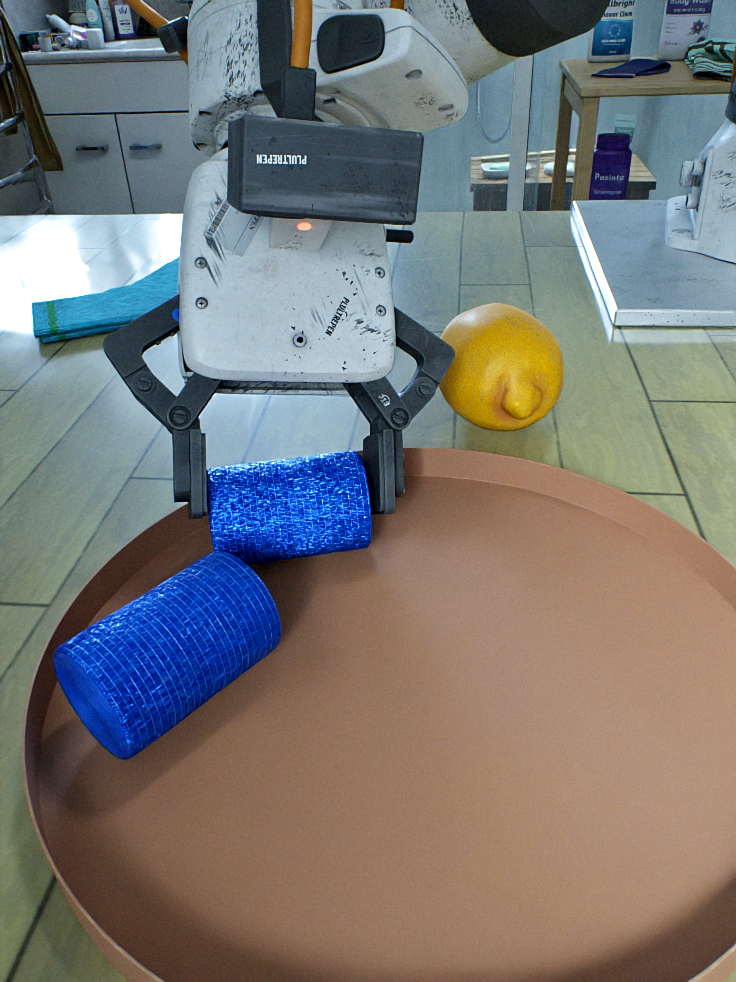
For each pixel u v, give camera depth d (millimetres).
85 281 767
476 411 472
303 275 364
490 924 247
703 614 356
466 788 287
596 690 323
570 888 256
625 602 365
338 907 253
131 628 293
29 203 2461
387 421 384
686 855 263
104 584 374
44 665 325
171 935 248
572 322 639
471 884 258
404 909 252
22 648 357
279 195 283
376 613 365
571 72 1506
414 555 399
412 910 252
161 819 282
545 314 655
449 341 482
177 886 261
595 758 296
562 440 488
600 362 577
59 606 379
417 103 358
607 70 1483
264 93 352
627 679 327
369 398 385
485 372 457
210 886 261
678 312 616
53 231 915
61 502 453
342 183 287
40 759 305
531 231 846
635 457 469
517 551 398
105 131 2387
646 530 402
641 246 746
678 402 523
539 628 353
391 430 381
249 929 249
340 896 256
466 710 317
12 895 262
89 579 364
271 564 397
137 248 849
